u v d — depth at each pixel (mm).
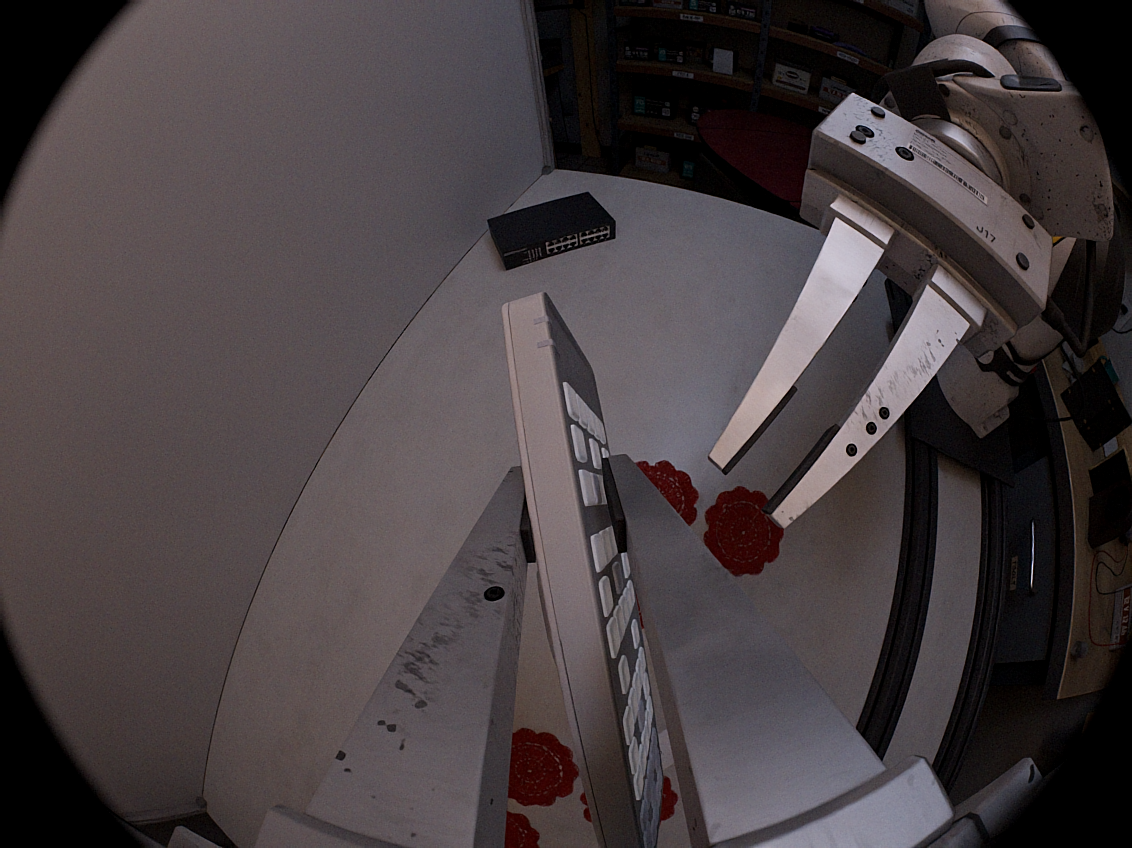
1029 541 332
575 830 248
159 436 239
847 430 85
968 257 67
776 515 89
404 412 520
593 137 2291
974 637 254
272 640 366
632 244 649
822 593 353
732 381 497
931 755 193
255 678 335
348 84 289
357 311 486
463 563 67
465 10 352
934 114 64
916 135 69
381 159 404
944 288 75
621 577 107
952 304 75
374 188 419
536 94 632
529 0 423
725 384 496
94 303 132
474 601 57
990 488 336
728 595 51
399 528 440
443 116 460
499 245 615
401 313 577
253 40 146
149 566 226
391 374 556
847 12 761
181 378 255
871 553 363
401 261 531
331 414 499
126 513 198
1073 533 204
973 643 250
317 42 213
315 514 455
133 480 208
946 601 304
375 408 528
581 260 636
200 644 291
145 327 197
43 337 81
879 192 83
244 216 265
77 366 127
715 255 623
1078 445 262
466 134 528
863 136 76
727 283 587
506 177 692
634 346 537
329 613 388
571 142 2408
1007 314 63
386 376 555
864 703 273
